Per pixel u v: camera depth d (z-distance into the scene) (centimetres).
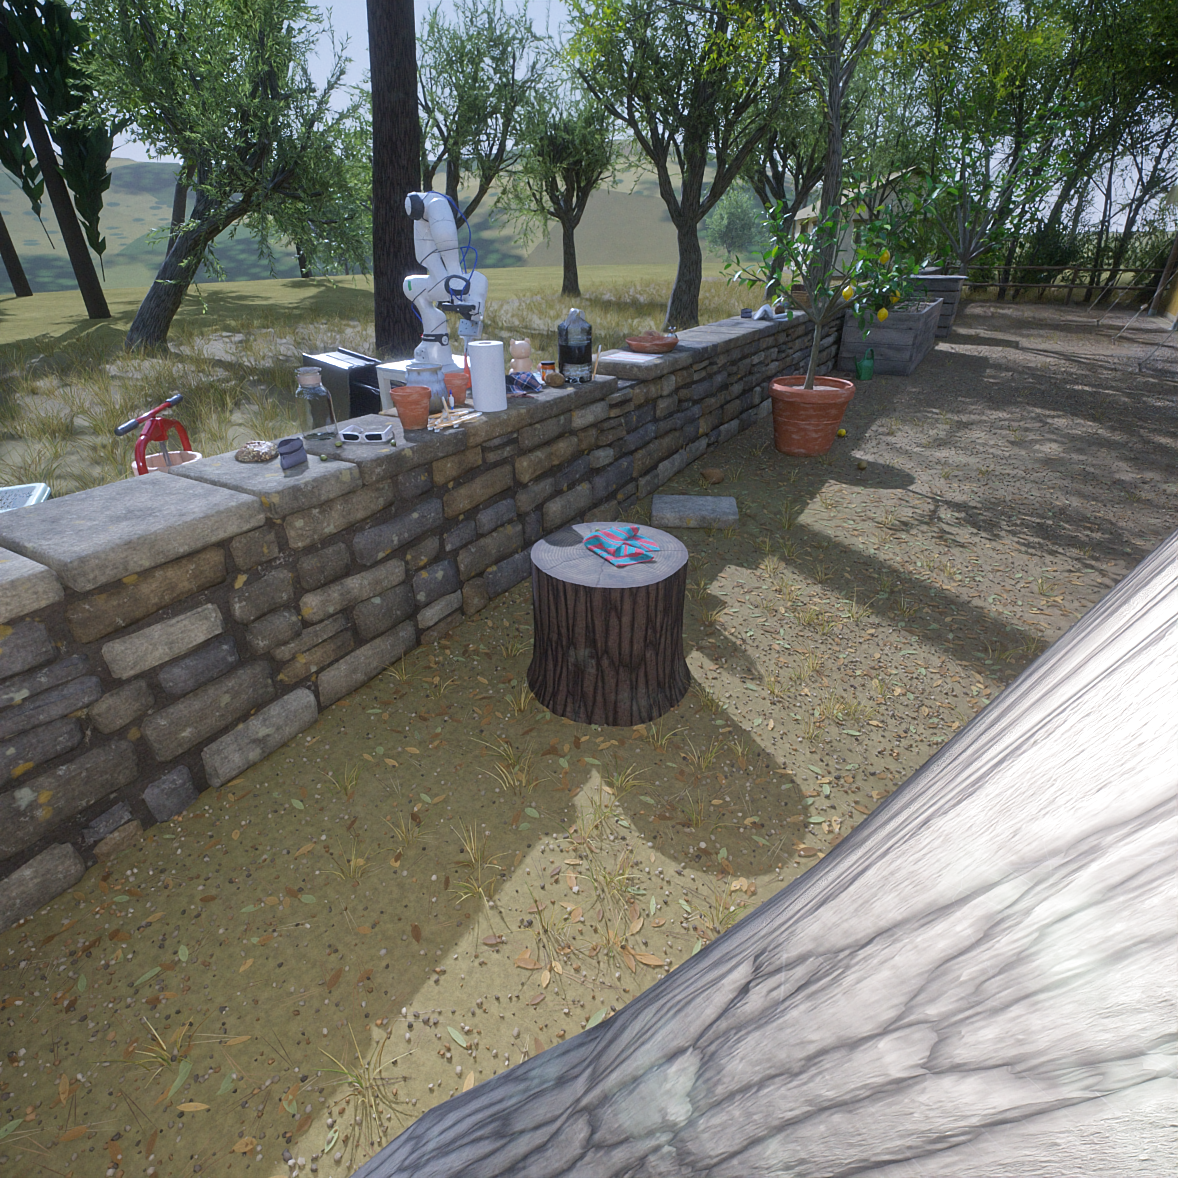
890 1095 22.3
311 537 180.1
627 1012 50.5
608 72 870.7
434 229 275.9
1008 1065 18.4
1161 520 335.3
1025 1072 18.0
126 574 138.9
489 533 254.2
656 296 1597.1
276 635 175.4
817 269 982.3
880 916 20.7
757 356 490.0
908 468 414.0
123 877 148.8
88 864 150.6
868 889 20.8
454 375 254.4
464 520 239.2
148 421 254.8
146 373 675.6
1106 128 1357.8
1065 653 20.2
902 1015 21.2
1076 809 15.0
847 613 253.1
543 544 201.6
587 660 189.3
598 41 838.1
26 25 1031.6
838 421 426.8
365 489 194.9
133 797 156.1
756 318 518.9
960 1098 19.9
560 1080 56.8
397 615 214.4
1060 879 15.8
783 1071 27.1
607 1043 50.3
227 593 164.7
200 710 161.6
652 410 354.7
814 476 401.2
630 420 332.4
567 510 295.8
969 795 17.0
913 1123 21.7
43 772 138.0
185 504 156.8
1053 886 16.0
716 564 292.1
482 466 240.8
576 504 302.9
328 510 182.8
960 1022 19.4
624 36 855.5
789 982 25.6
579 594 179.6
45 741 134.6
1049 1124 17.6
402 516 209.5
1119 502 358.4
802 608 256.7
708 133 891.3
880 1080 22.6
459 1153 62.2
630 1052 39.8
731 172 903.1
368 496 194.7
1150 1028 15.1
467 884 143.7
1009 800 16.2
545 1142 50.5
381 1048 112.9
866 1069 23.0
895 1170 22.7
